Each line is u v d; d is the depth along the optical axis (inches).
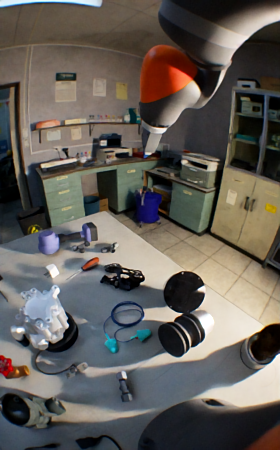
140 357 13.16
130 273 21.81
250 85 43.94
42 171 69.92
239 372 10.45
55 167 70.92
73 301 18.52
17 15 16.68
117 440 5.57
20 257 24.26
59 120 77.90
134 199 101.41
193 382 10.53
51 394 8.65
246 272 60.77
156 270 23.67
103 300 19.04
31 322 10.89
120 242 29.18
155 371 11.86
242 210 64.58
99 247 27.82
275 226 53.79
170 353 12.81
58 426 5.85
